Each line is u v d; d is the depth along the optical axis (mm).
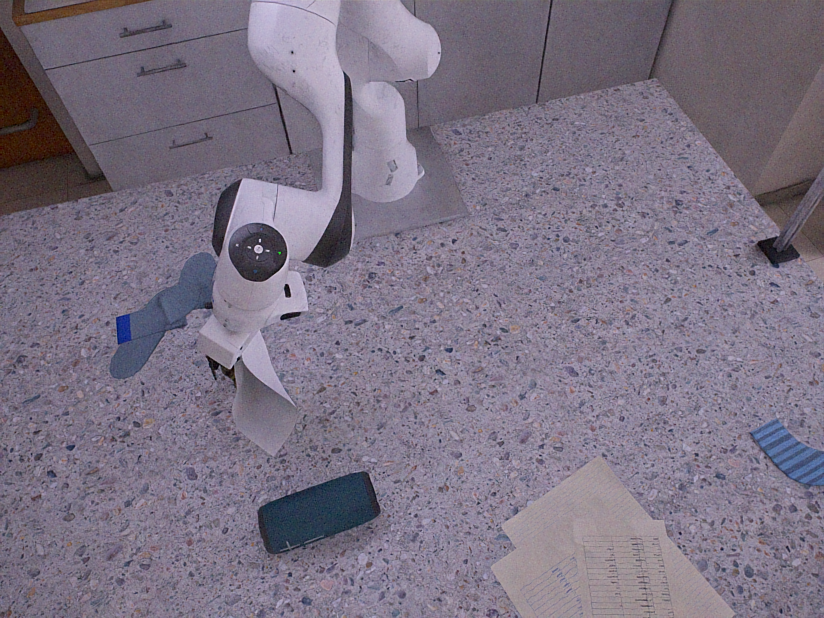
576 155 1533
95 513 1076
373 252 1381
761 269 1323
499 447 1120
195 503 1080
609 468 1082
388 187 1423
